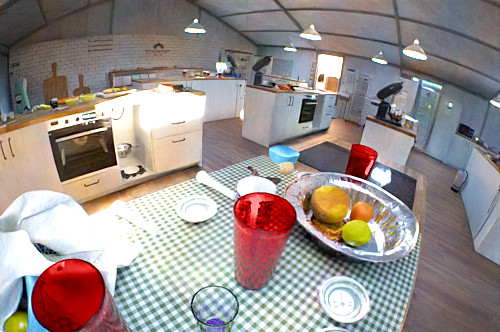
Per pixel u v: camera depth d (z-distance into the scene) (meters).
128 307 0.264
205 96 4.152
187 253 0.390
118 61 4.860
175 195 0.551
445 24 2.360
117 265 0.314
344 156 0.945
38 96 3.522
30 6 1.581
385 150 2.199
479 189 2.029
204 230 0.453
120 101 1.610
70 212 0.313
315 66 6.977
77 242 0.289
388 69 5.331
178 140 2.262
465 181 2.767
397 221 0.450
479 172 2.201
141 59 5.337
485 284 1.084
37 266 0.155
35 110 1.270
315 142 1.079
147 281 0.316
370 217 0.478
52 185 1.373
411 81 4.441
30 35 2.729
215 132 3.878
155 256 0.368
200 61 6.825
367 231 0.404
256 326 0.275
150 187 2.126
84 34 3.878
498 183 1.477
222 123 4.441
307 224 0.398
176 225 0.454
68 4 2.644
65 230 0.275
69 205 0.315
